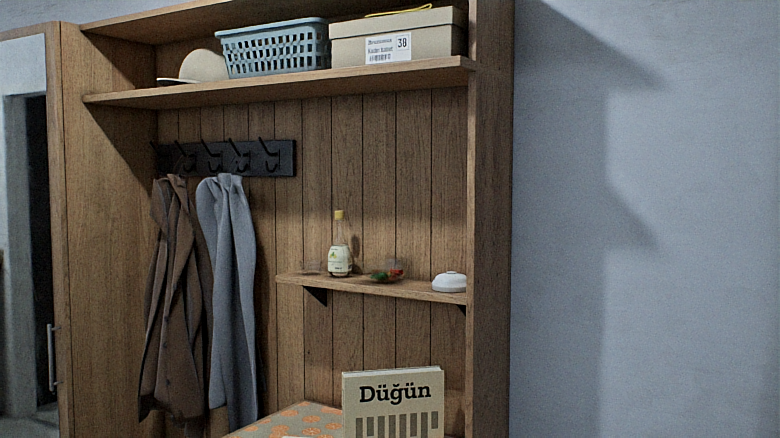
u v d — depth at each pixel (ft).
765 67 3.859
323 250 5.613
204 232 5.961
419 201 5.070
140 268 6.573
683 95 4.107
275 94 5.334
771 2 3.822
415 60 4.065
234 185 5.662
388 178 5.211
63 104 5.816
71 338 5.972
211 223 5.952
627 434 4.421
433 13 4.099
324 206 5.578
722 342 4.073
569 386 4.619
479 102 4.158
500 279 4.579
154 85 6.633
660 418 4.300
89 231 6.078
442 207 4.964
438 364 5.067
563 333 4.619
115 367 6.371
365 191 5.339
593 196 4.447
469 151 4.154
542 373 4.721
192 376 6.075
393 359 5.291
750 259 3.962
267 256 5.971
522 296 4.768
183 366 6.006
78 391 6.045
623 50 4.284
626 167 4.319
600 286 4.459
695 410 4.181
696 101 4.069
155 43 6.501
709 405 4.135
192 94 5.341
